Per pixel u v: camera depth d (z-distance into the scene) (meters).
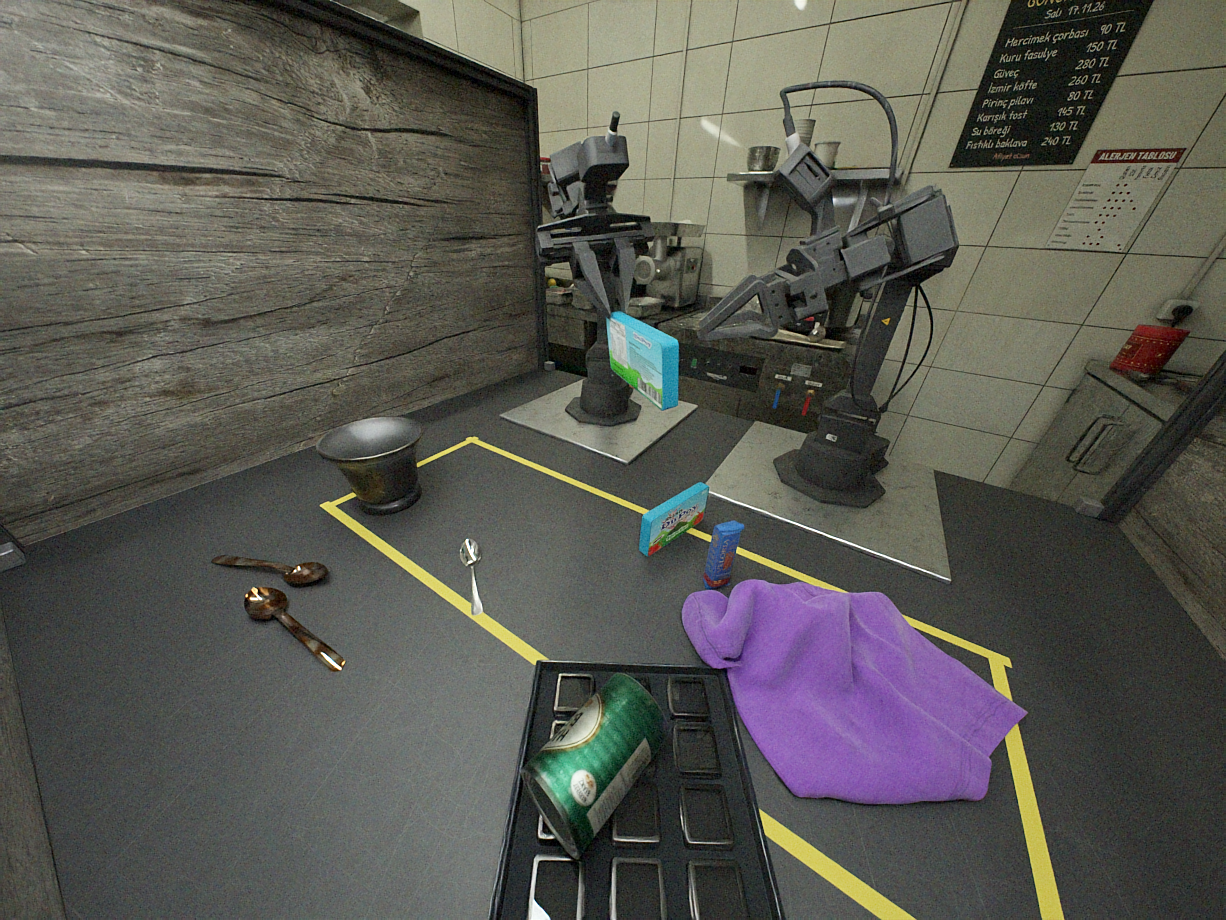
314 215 0.755
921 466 0.886
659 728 0.336
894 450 2.015
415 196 0.898
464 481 0.779
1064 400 1.599
